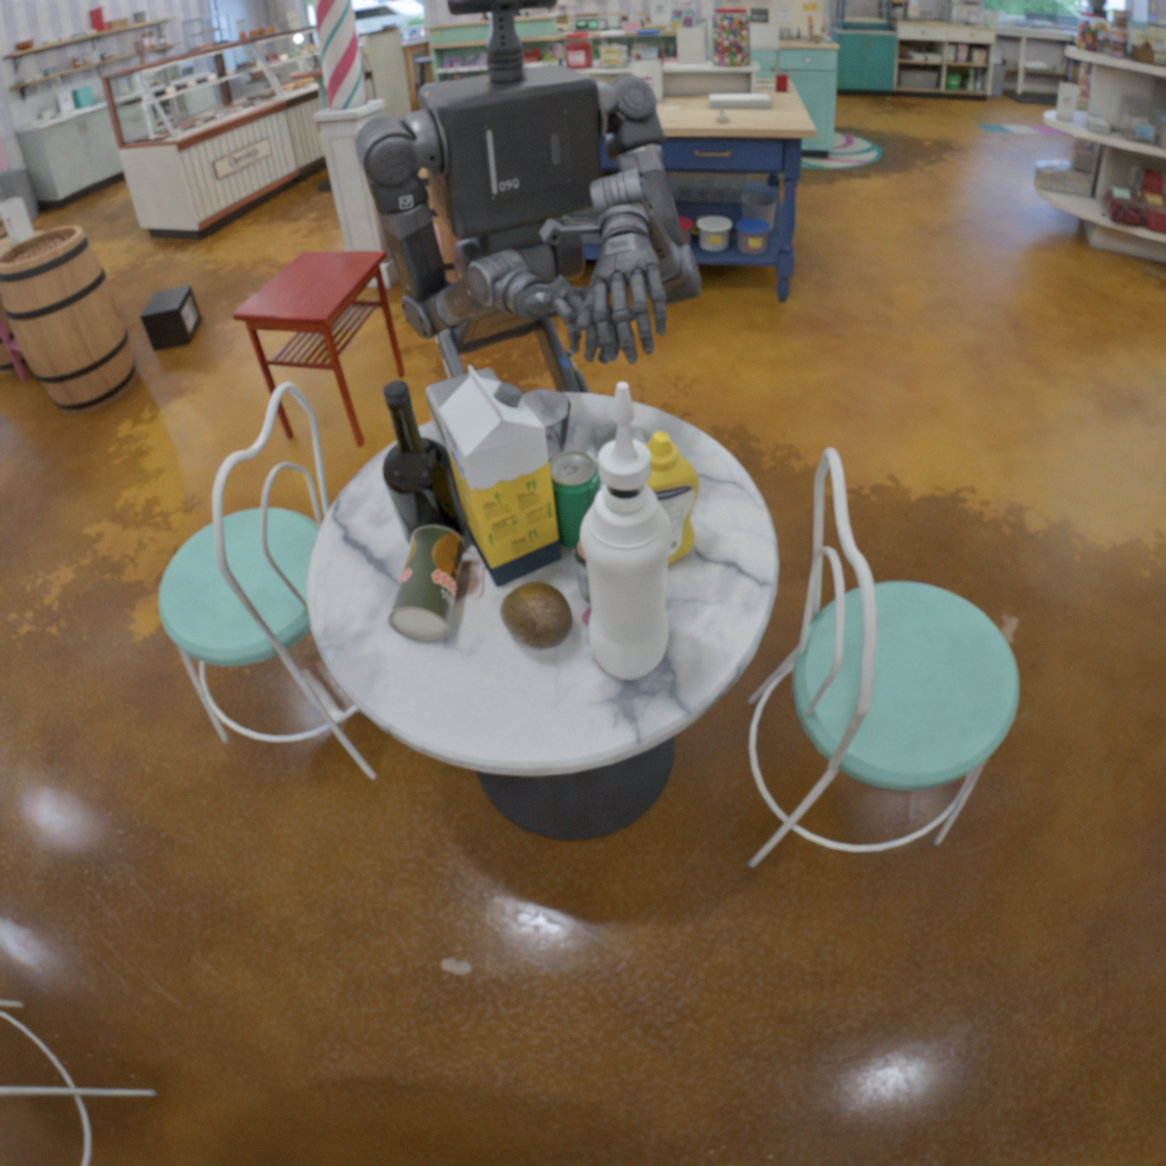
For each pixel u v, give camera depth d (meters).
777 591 1.353
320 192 4.742
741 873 0.744
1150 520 1.215
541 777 0.956
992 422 1.761
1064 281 2.502
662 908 0.700
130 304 3.113
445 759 0.487
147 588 1.395
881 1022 0.338
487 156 0.995
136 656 1.183
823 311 2.542
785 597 1.332
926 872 0.638
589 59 3.018
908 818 0.763
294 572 0.982
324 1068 0.298
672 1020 0.465
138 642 1.224
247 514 1.113
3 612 1.204
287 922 0.635
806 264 2.957
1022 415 1.759
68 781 0.795
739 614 0.609
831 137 4.391
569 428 0.941
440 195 1.058
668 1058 0.376
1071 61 5.878
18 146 5.123
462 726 0.510
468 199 1.011
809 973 0.508
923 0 6.483
